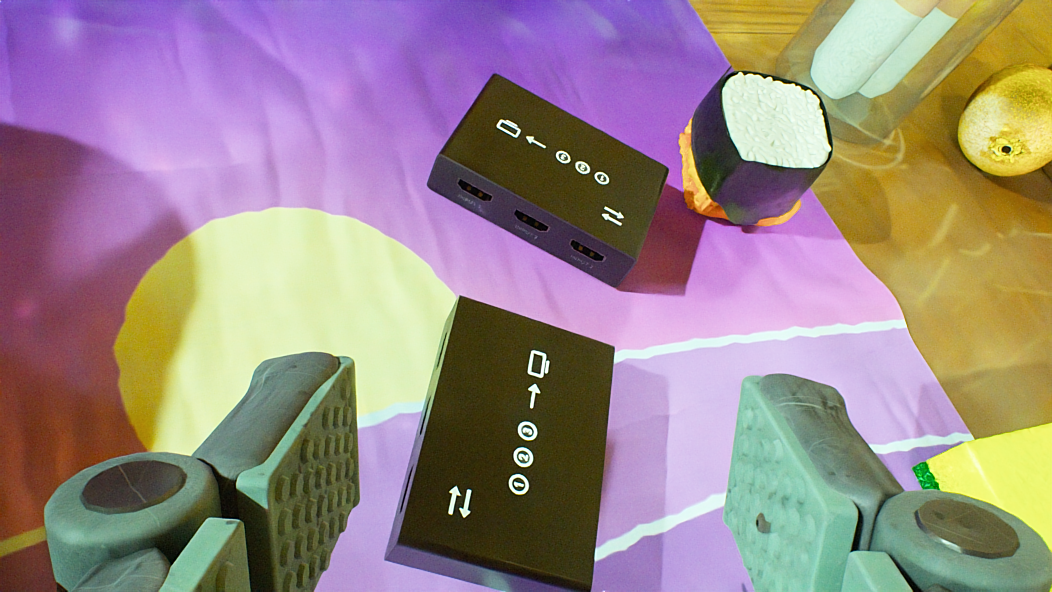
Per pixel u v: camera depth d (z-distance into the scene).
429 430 0.225
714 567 0.257
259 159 0.283
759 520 0.099
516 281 0.293
